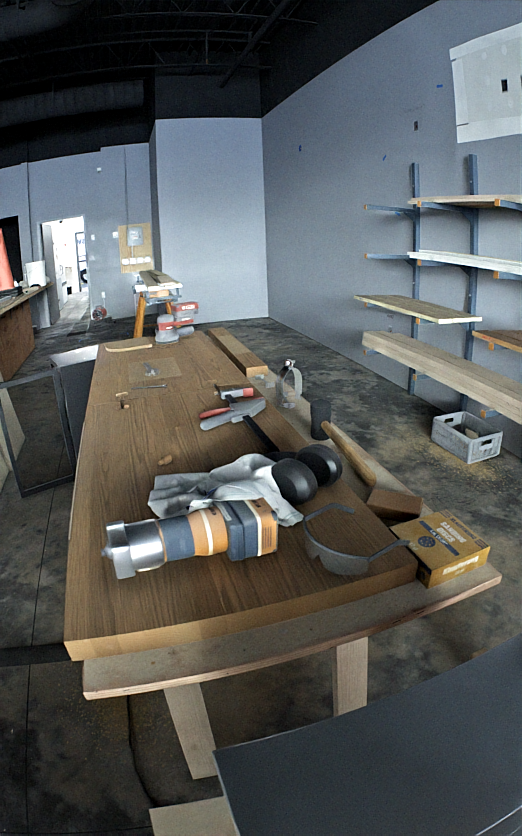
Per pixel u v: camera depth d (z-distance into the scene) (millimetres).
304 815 270
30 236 7388
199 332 2419
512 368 2669
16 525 2218
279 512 810
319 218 5013
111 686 542
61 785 960
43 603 1697
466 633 1490
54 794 926
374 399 3767
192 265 6813
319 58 4024
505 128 2144
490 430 2797
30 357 5898
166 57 5316
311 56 4175
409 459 2781
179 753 1117
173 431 1224
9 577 1830
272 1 3845
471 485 2452
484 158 2415
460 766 293
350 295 4675
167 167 6093
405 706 364
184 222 6514
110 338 6589
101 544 774
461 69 2272
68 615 609
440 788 277
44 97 4821
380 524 807
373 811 267
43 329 8049
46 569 1902
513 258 2447
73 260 14404
